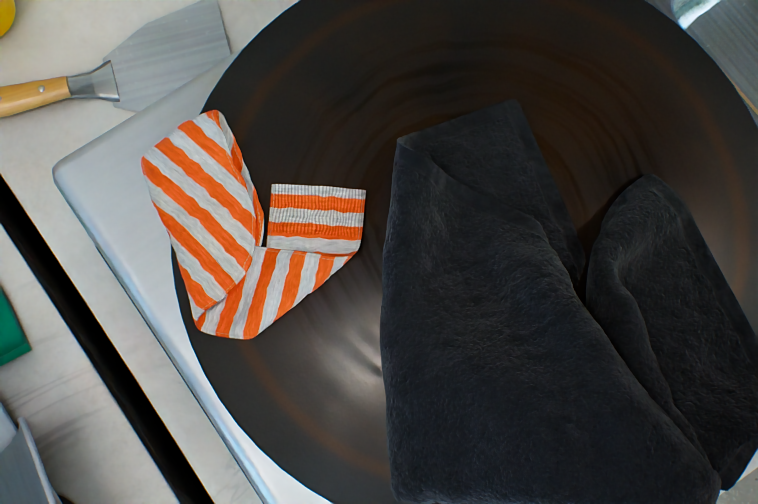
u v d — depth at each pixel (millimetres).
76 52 892
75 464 807
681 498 581
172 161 687
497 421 607
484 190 684
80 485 804
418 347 638
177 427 815
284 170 691
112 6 903
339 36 715
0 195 962
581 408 600
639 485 583
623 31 717
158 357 828
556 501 590
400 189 661
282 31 716
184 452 810
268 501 681
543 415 601
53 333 832
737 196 688
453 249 669
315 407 652
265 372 657
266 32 715
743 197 688
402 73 709
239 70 708
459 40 715
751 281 674
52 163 867
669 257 674
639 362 628
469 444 612
